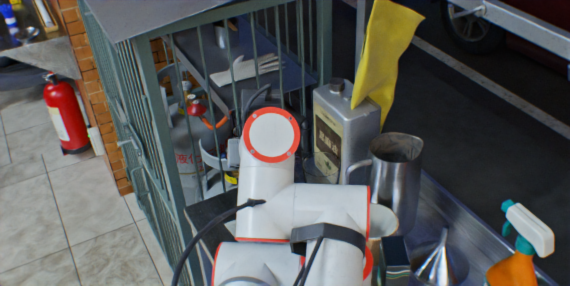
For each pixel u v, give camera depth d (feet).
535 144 10.497
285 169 2.536
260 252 3.014
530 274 2.999
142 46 3.967
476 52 13.366
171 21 3.872
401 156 3.945
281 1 4.320
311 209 2.448
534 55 11.955
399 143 3.871
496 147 10.483
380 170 3.629
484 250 3.776
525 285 3.008
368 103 3.989
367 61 3.776
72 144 9.281
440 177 9.892
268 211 2.470
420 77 12.605
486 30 12.845
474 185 9.684
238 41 5.695
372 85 3.951
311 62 5.152
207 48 5.696
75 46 7.246
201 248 4.521
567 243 8.550
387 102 4.136
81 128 9.242
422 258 3.666
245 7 4.197
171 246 6.760
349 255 2.317
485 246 3.752
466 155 10.340
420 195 4.268
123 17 4.030
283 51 5.599
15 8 7.931
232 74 4.514
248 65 5.334
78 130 9.201
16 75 10.345
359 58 4.282
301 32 4.621
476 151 10.418
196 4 4.022
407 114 11.479
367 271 2.866
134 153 7.083
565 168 9.919
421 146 3.734
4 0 8.189
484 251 3.780
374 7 3.635
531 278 3.005
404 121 11.289
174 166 4.689
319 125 4.259
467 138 10.745
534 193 9.454
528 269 2.991
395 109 11.644
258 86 4.707
